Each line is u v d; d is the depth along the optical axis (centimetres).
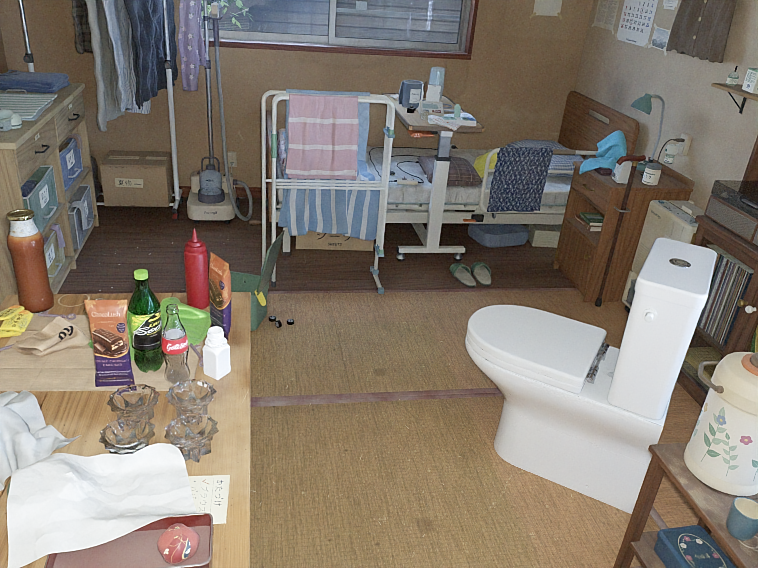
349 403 247.4
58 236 300.8
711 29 297.0
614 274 330.1
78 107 334.0
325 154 297.9
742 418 144.7
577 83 434.1
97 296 165.7
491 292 337.9
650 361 179.6
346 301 318.1
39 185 276.3
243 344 151.0
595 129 398.2
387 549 188.6
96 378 131.0
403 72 414.6
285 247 356.2
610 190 307.3
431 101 349.7
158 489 109.3
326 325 296.8
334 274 343.1
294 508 199.8
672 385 180.1
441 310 317.0
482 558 188.0
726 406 147.0
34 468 105.2
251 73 400.2
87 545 95.7
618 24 384.4
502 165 346.6
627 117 364.3
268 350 275.4
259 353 273.0
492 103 433.2
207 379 138.1
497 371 205.9
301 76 405.8
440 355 281.4
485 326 216.0
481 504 206.6
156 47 365.4
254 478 209.7
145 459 114.3
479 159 397.1
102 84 343.6
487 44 414.8
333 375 262.8
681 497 215.6
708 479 154.1
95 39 332.2
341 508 201.1
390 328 298.4
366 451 224.6
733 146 293.0
